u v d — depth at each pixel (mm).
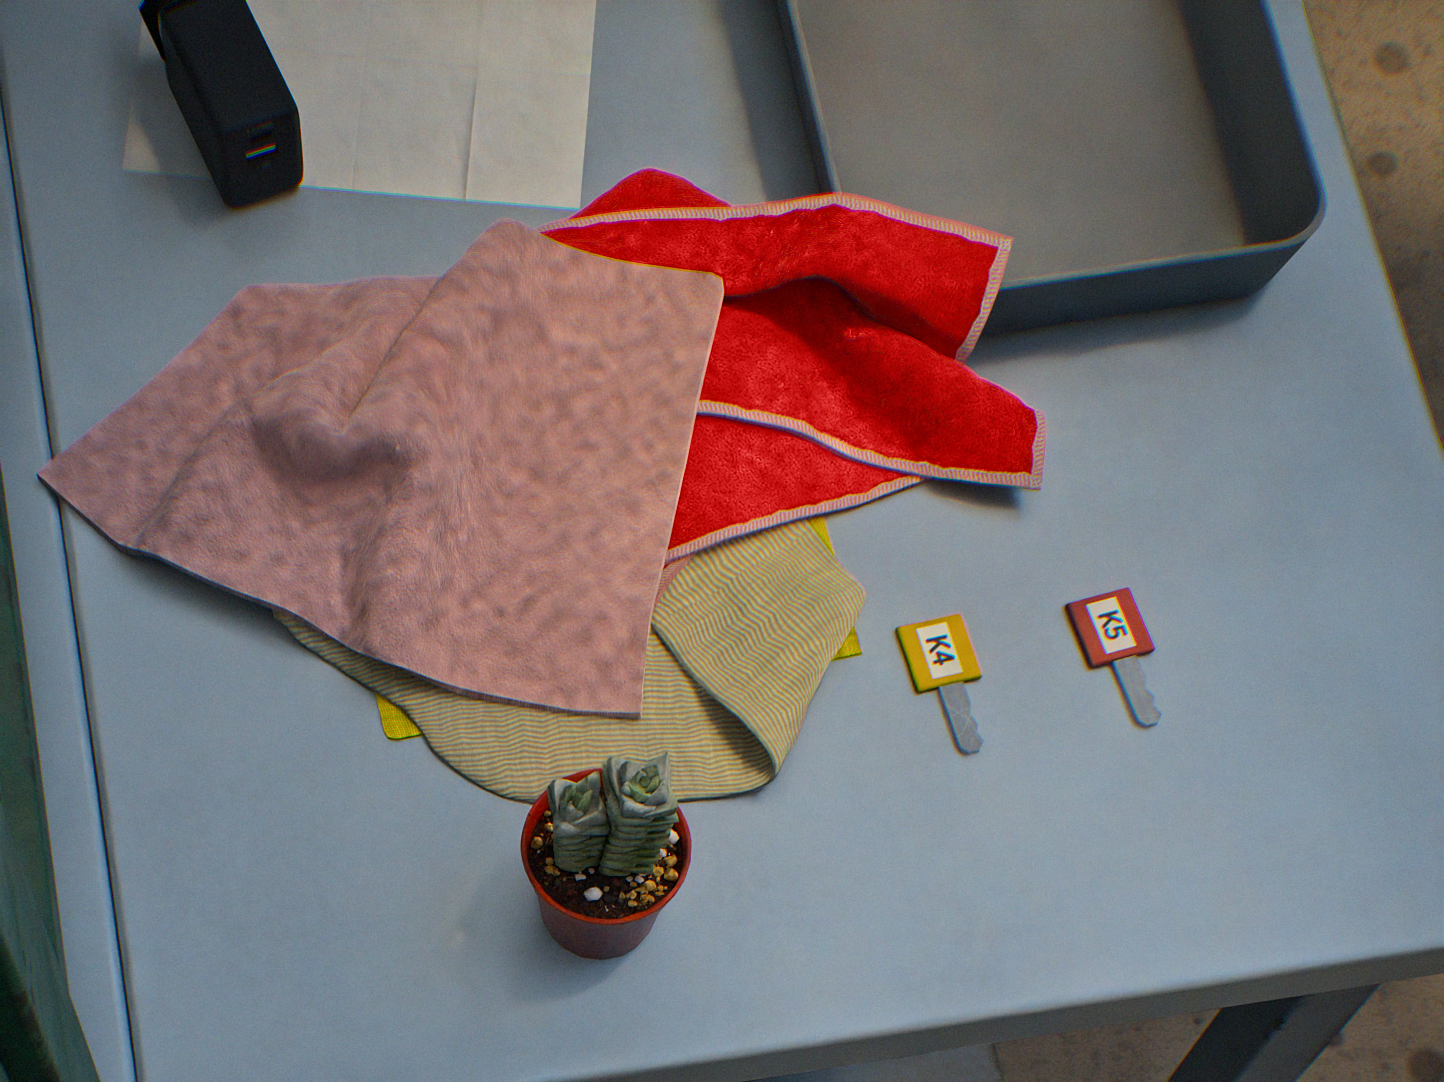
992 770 919
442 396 922
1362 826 915
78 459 947
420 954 890
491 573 932
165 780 909
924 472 953
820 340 957
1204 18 1019
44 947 664
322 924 893
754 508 940
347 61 1013
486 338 940
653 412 945
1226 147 1004
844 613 925
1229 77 1006
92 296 975
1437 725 929
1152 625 940
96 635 928
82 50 1011
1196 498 958
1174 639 938
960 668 928
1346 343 981
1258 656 936
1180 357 978
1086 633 935
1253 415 970
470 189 995
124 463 947
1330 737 926
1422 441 968
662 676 923
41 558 938
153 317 973
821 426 951
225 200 982
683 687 923
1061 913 901
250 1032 879
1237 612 942
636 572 925
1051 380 973
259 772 911
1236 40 1000
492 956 890
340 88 1009
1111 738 924
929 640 932
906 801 914
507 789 909
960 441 944
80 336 969
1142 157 1004
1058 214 994
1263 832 913
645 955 892
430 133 1003
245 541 926
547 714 918
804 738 921
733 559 938
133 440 951
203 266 981
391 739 917
